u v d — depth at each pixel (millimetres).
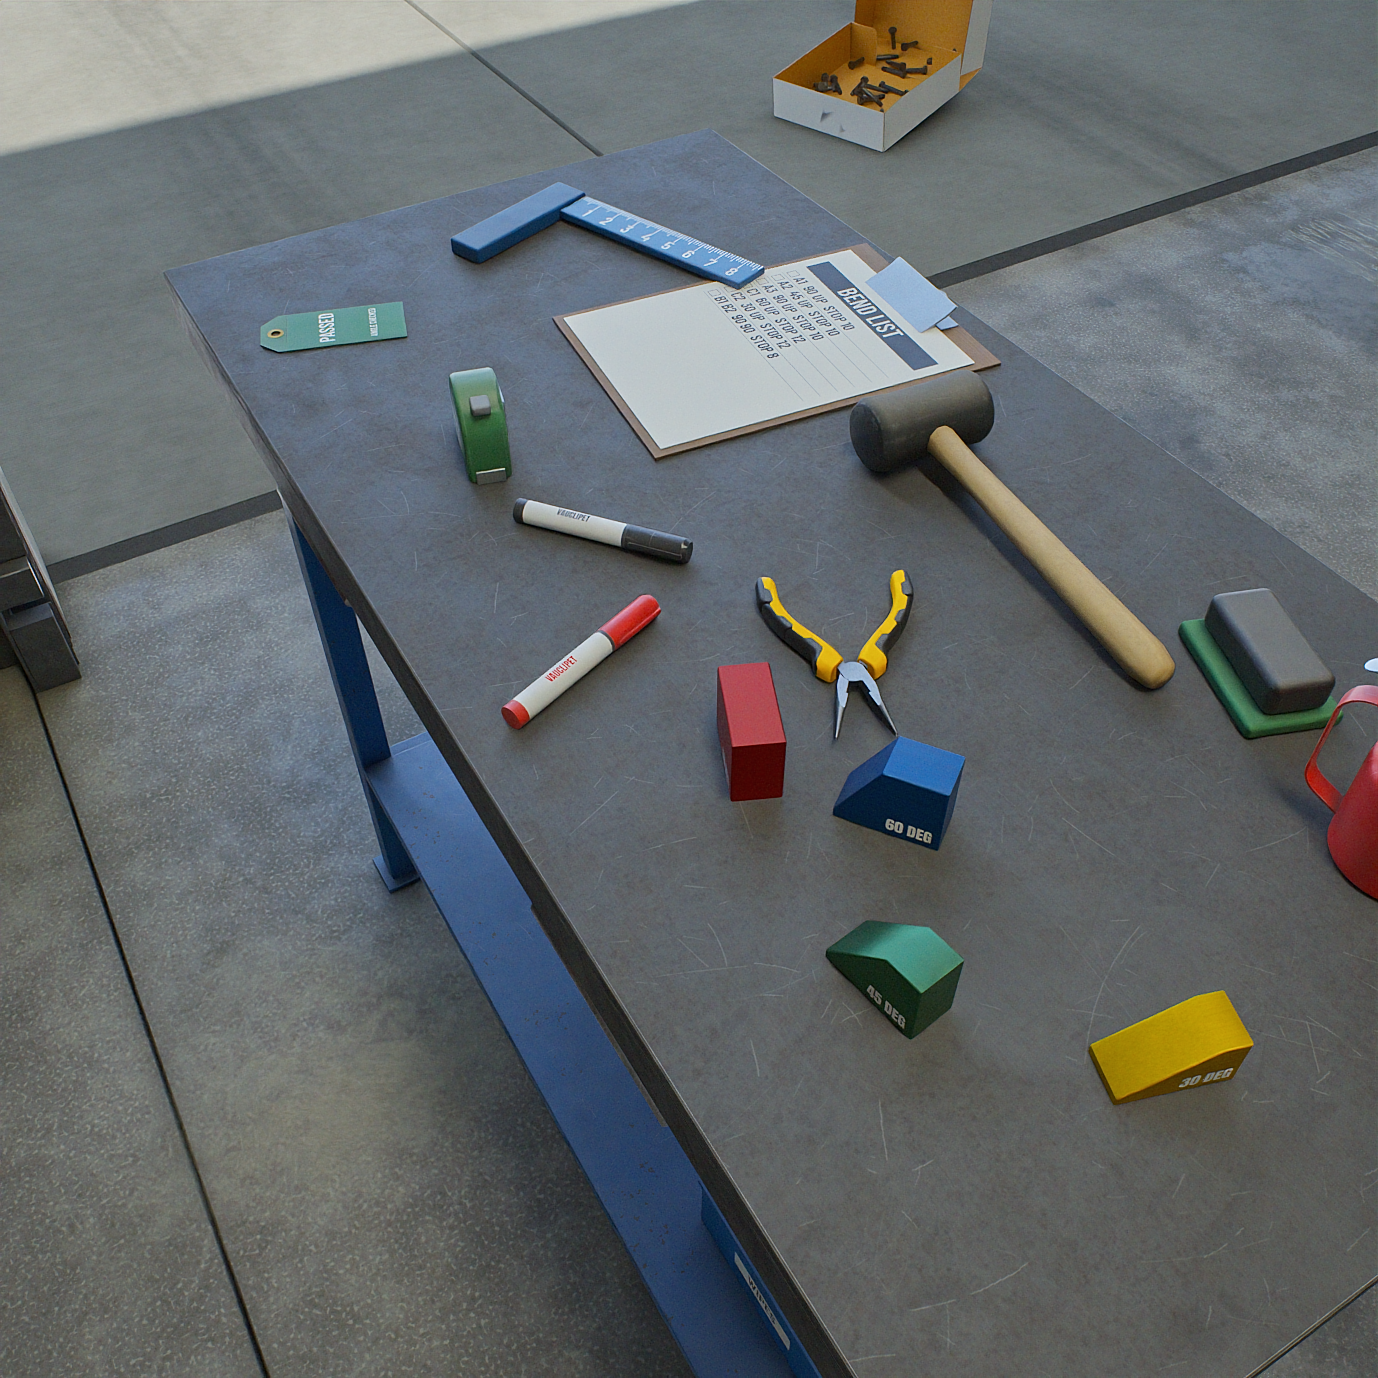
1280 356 2755
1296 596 914
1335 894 742
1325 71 3787
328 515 983
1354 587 920
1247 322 2848
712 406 1068
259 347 1143
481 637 891
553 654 879
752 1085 665
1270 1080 665
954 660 873
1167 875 752
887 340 1135
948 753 750
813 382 1091
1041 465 1019
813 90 3450
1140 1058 657
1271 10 4120
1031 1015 691
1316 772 767
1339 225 3148
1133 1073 655
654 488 1002
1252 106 3621
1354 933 724
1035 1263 603
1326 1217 617
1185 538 957
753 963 715
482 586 927
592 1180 1296
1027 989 702
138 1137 1591
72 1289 1468
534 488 1003
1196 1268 601
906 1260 605
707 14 4116
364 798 1953
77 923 1804
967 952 718
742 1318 1206
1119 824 778
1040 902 740
